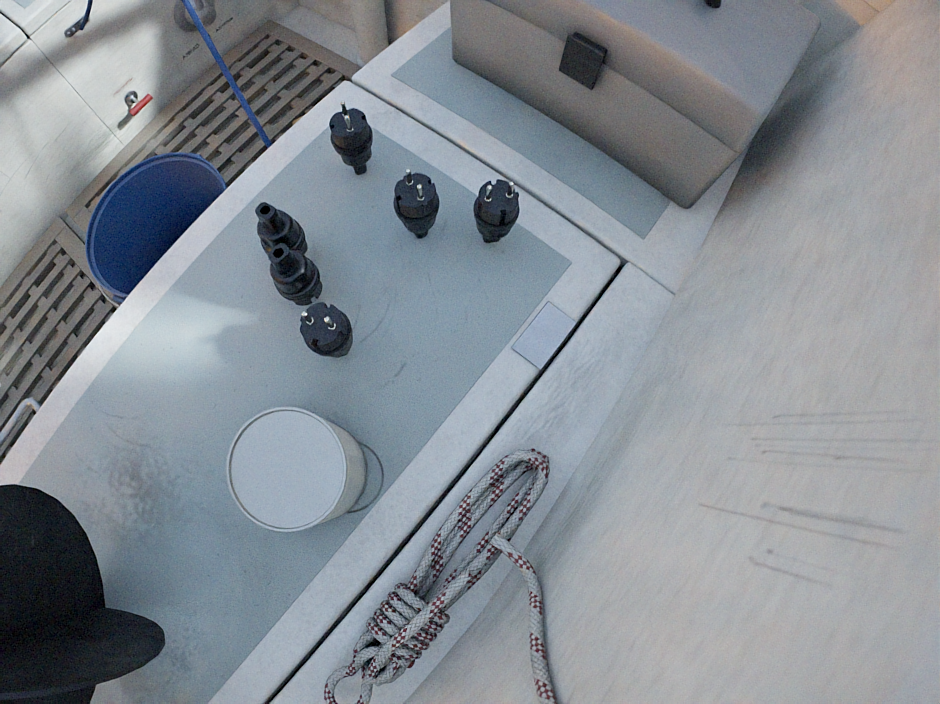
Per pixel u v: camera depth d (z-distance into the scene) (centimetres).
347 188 51.8
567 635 29.5
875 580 14.4
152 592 41.8
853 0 39.4
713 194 52.7
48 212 89.9
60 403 46.0
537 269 49.9
